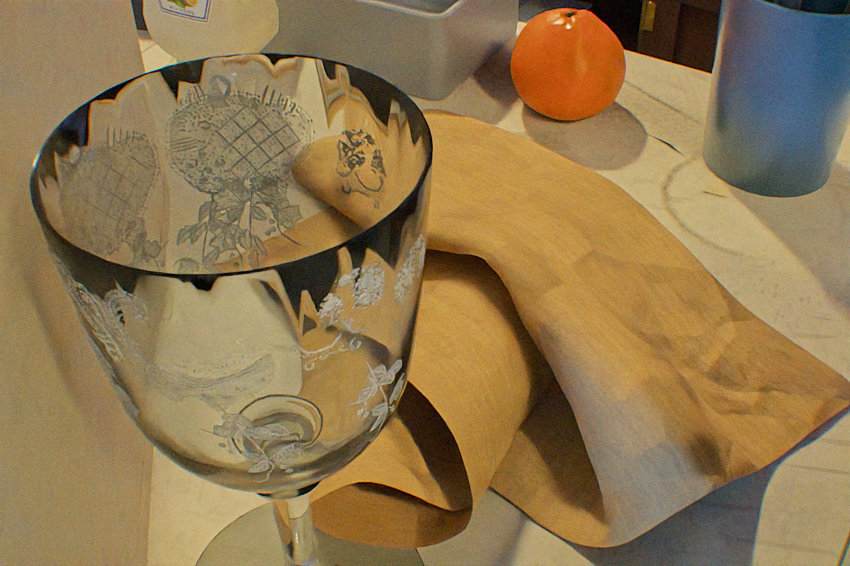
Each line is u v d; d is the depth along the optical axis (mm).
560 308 328
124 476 295
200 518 326
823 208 451
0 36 212
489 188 416
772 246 431
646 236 410
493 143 458
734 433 341
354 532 310
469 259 382
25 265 216
